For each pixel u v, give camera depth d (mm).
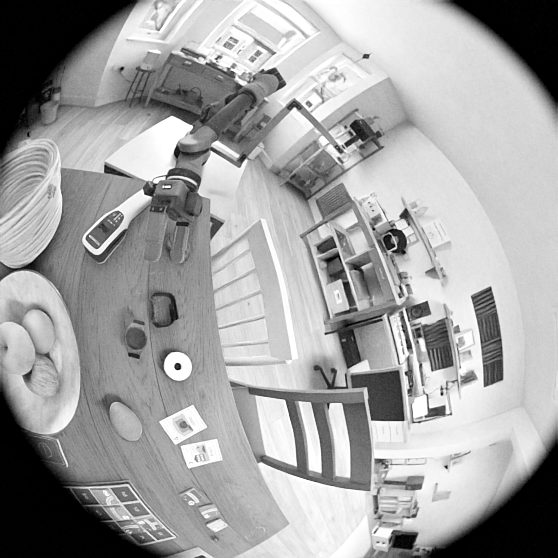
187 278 387
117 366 195
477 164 879
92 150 572
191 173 240
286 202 2466
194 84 1283
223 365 367
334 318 1898
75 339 113
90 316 184
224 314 1172
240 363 457
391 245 1893
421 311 1517
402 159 1913
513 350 775
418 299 1778
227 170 739
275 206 2205
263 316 446
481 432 620
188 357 316
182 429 225
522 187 403
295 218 2464
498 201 821
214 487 173
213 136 257
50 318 96
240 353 1135
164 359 276
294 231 2298
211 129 245
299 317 1728
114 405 138
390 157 2038
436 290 1632
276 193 2364
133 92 721
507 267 982
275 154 2347
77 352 109
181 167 234
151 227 202
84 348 152
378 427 1270
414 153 1775
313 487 853
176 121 577
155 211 200
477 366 1103
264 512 174
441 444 912
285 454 937
